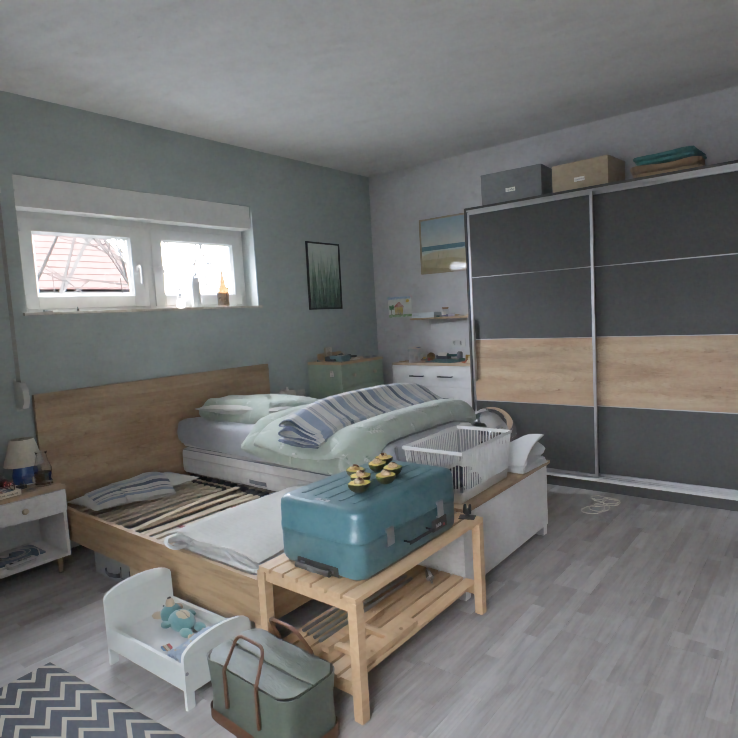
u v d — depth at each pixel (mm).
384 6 2688
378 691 2137
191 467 4204
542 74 3587
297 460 3325
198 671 2119
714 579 2837
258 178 4886
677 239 3771
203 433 4069
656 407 3959
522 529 3232
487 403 4725
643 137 4370
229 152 4650
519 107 4162
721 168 3571
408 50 3155
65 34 2781
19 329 3472
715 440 3757
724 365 3681
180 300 4371
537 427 4476
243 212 4798
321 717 1853
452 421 3710
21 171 3469
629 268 3973
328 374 5206
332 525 2069
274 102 3803
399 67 3367
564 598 2735
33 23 2666
